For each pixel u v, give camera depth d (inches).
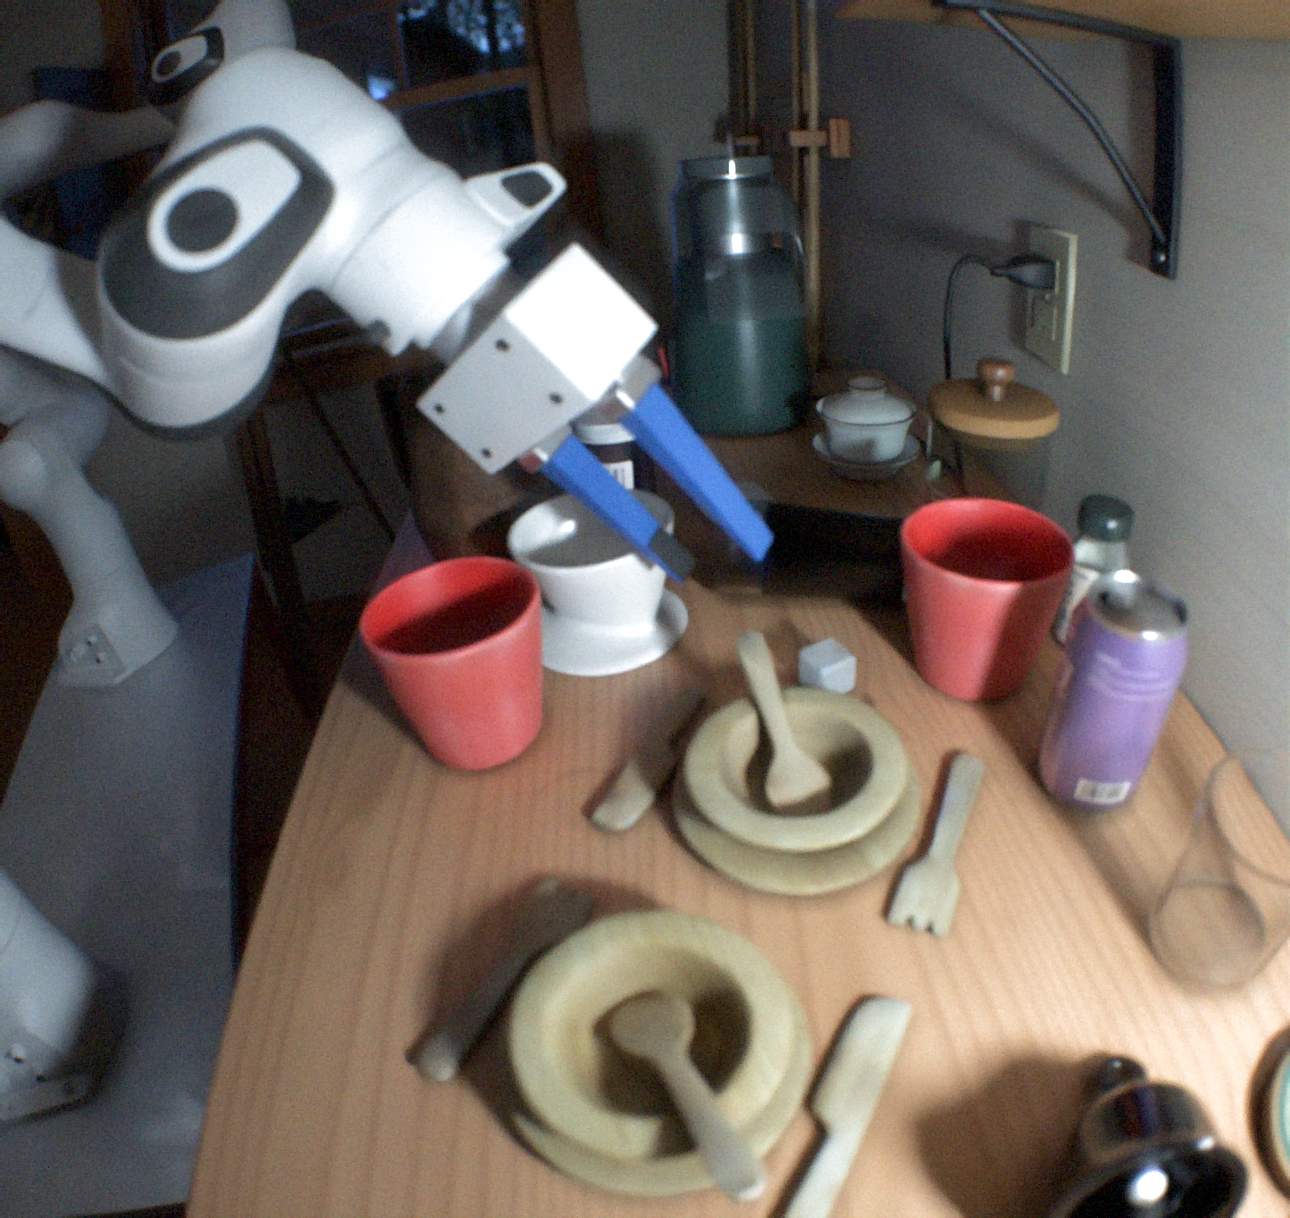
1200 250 13.98
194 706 33.80
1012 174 21.76
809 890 14.38
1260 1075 9.75
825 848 15.04
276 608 89.93
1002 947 13.16
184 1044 19.44
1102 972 12.30
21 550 76.00
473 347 13.47
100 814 28.01
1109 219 17.28
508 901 15.24
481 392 14.49
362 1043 12.63
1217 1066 10.18
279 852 16.58
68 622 35.55
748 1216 9.82
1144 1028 11.19
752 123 53.65
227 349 11.12
